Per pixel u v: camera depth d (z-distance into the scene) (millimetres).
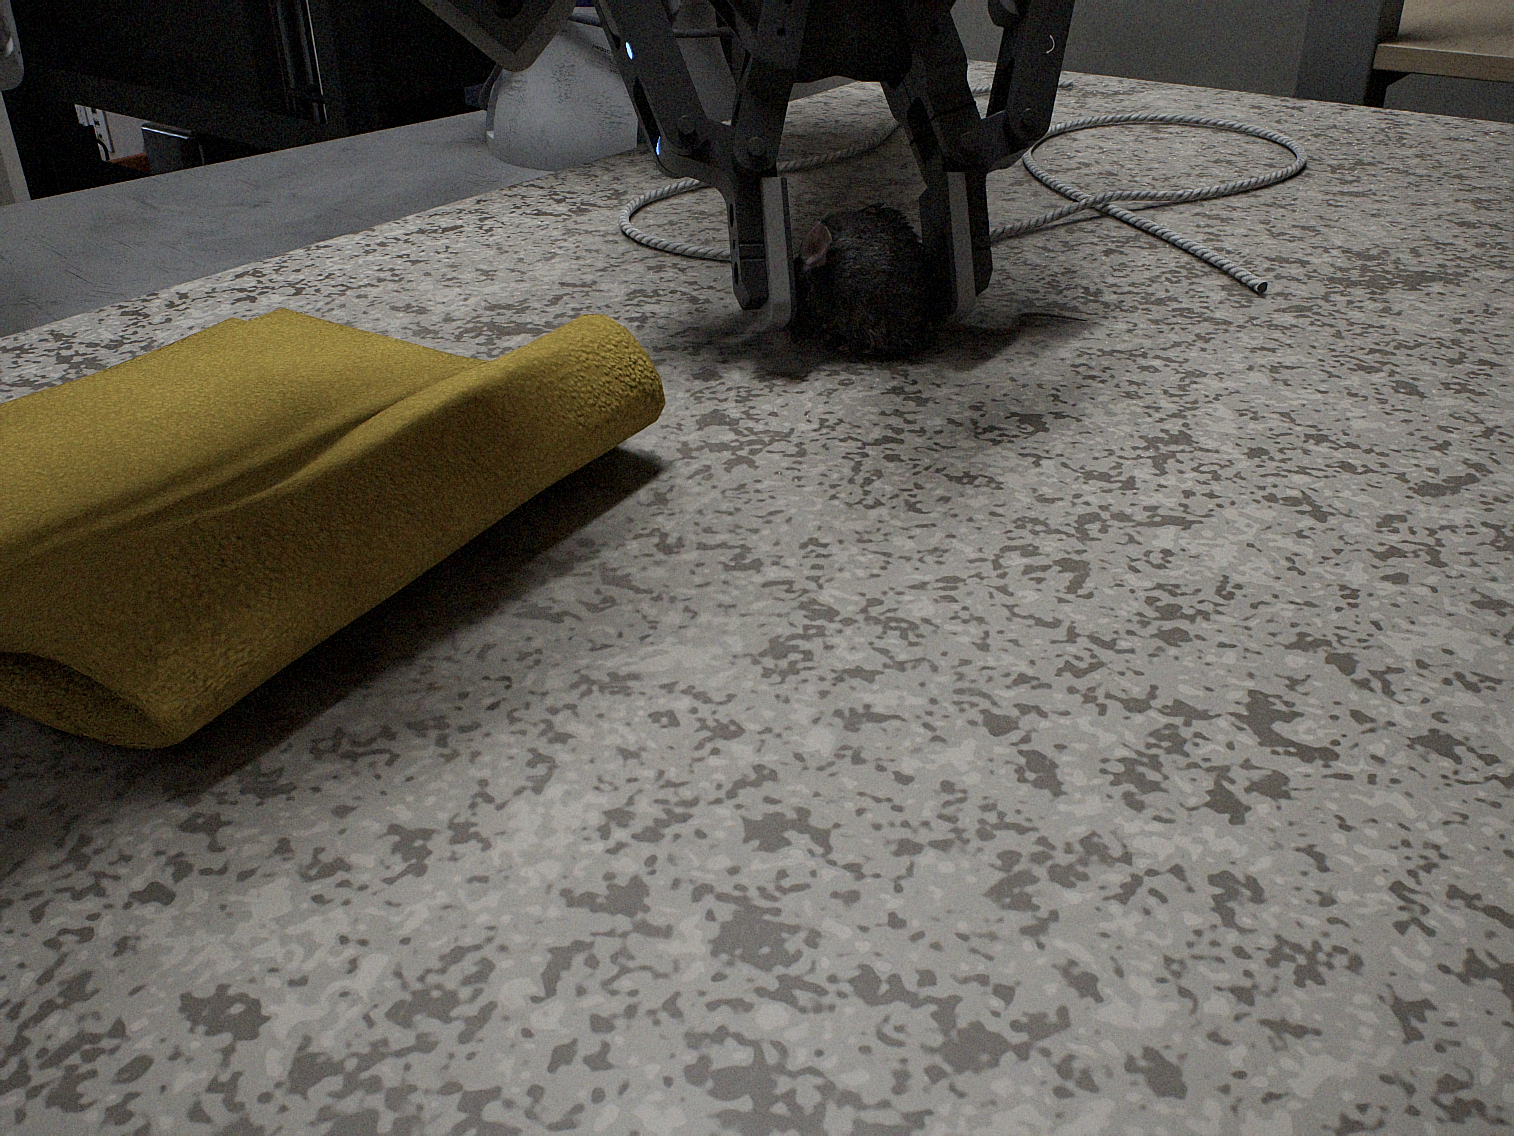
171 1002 193
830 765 236
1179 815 223
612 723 247
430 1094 179
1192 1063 181
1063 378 378
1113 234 489
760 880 212
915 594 283
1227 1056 182
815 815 225
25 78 1624
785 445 345
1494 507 310
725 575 291
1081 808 225
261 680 242
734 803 227
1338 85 696
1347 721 244
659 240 478
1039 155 585
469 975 196
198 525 256
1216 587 283
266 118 1367
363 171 1031
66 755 242
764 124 371
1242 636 267
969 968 196
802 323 387
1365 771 232
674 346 403
